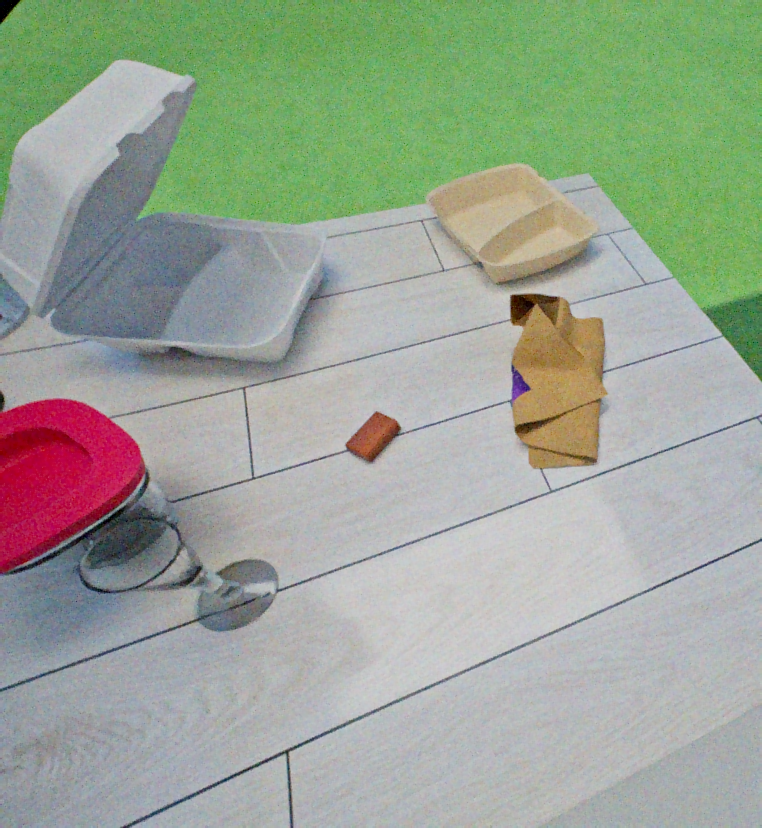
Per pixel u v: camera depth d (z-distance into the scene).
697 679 0.352
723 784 0.193
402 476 0.435
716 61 2.809
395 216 0.654
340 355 0.513
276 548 0.394
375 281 0.580
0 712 0.329
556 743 0.327
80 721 0.327
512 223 0.600
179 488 0.420
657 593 0.386
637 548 0.407
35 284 0.405
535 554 0.400
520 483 0.436
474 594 0.380
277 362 0.503
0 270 0.411
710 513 0.427
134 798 0.306
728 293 1.716
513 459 0.450
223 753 0.318
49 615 0.362
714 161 2.220
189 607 0.367
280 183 1.963
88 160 0.340
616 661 0.357
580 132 2.320
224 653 0.350
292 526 0.405
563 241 0.637
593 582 0.389
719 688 0.350
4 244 0.394
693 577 0.395
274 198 1.906
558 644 0.362
